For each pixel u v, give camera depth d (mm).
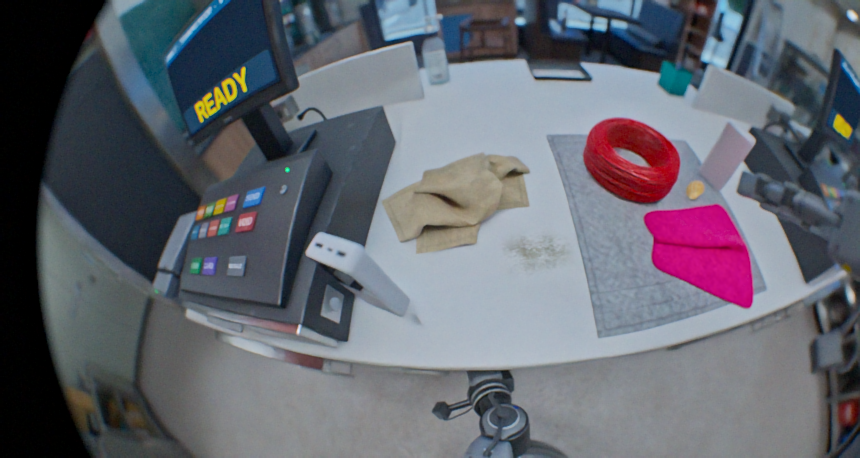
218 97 202
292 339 274
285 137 356
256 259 237
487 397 329
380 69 538
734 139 315
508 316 322
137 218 431
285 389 974
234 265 233
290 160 285
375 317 329
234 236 252
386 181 466
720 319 284
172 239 277
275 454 756
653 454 753
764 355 860
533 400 968
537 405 955
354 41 2559
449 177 411
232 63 175
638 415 871
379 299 263
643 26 2375
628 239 365
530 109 568
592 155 404
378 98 614
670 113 573
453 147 503
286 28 1480
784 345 844
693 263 331
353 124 406
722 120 580
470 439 890
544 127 525
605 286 329
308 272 251
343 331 298
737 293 294
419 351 303
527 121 540
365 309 335
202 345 1050
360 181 369
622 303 314
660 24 2042
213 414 790
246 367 1014
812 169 248
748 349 909
